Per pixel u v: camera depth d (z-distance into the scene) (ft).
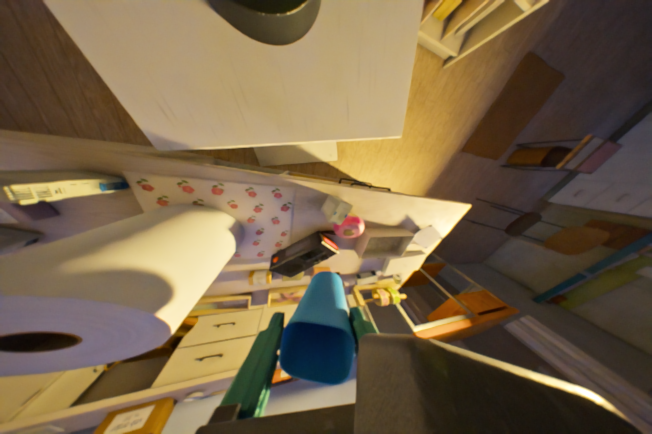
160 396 2.320
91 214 0.785
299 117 0.799
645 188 4.499
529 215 4.286
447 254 7.453
